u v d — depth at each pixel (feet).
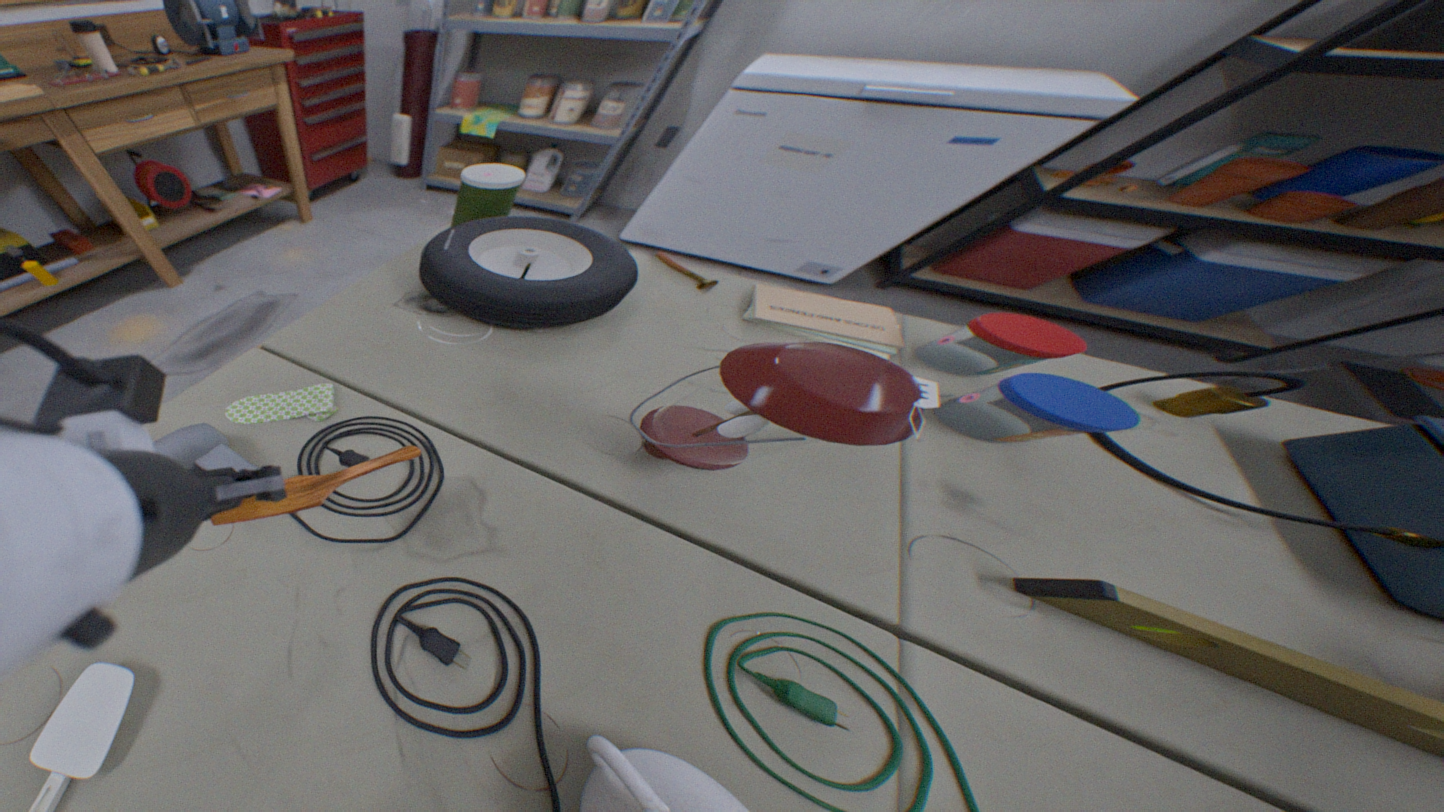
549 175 7.364
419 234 7.283
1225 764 0.933
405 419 1.668
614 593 1.206
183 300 6.045
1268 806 0.889
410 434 1.600
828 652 1.095
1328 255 3.961
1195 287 4.536
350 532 1.349
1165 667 1.057
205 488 0.538
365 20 7.440
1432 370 4.576
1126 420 1.302
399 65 7.790
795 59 4.814
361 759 0.970
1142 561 1.235
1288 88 3.819
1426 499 1.184
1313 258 4.013
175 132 4.868
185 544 0.498
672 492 1.422
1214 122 4.138
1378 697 0.892
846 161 4.651
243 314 5.779
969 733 0.979
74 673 1.099
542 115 6.680
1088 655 1.078
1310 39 3.525
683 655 1.098
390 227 7.490
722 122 4.921
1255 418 1.582
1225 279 4.386
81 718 0.996
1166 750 0.972
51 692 1.072
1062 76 3.990
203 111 4.934
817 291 5.860
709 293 2.216
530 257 2.046
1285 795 0.901
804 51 5.119
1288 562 1.224
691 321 2.057
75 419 0.494
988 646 1.097
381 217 7.777
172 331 5.552
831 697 1.030
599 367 1.848
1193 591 1.176
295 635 1.149
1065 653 1.082
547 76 6.256
